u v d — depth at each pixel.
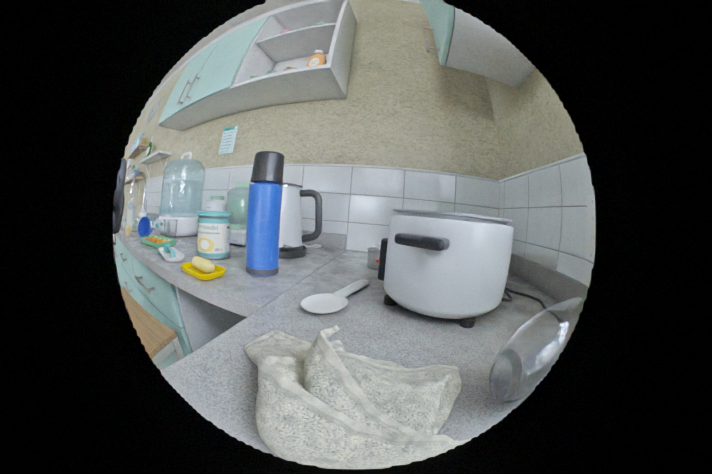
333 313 0.330
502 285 0.295
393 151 0.861
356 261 0.714
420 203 0.852
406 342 0.254
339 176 0.900
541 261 0.448
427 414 0.098
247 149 0.971
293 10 0.646
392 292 0.348
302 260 0.662
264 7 0.745
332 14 0.743
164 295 0.433
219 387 0.123
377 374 0.152
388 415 0.103
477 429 0.076
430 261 0.296
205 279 0.370
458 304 0.280
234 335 0.221
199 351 0.164
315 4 0.614
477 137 0.796
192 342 0.458
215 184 1.011
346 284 0.478
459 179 0.820
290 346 0.216
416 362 0.209
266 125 0.948
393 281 0.348
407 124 0.844
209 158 1.018
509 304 0.356
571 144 0.249
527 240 0.547
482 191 0.805
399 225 0.342
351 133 0.885
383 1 0.792
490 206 0.802
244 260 0.578
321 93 0.828
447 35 0.357
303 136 0.919
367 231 0.892
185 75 0.752
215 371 0.144
